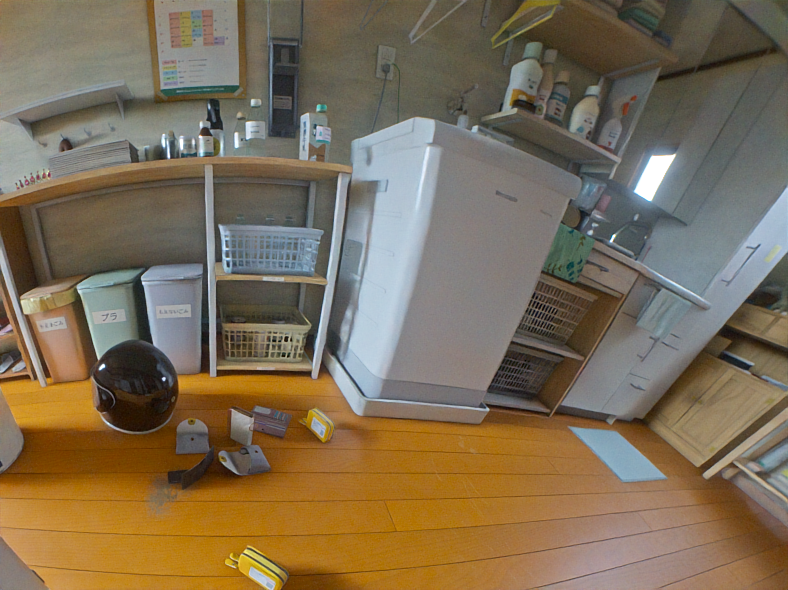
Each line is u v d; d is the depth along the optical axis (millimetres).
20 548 707
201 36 513
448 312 699
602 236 632
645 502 578
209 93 673
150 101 704
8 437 900
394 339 801
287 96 654
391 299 744
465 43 361
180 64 593
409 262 633
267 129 763
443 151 397
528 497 689
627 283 478
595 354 716
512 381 991
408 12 345
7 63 537
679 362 602
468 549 608
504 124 488
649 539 479
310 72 576
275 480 817
